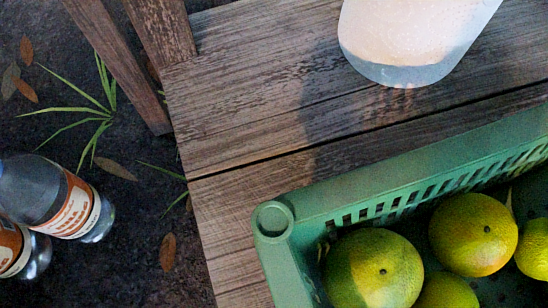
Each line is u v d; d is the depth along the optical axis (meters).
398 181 0.323
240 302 0.402
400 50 0.389
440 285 0.350
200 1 0.890
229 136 0.450
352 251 0.348
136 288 0.734
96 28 0.494
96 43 0.518
